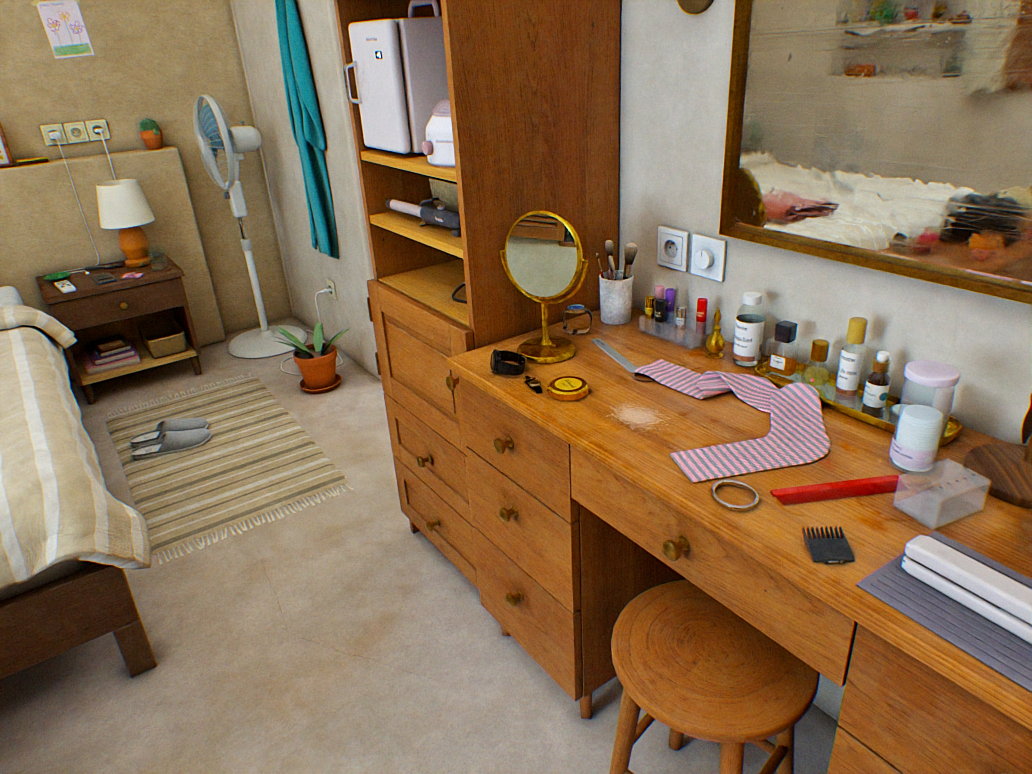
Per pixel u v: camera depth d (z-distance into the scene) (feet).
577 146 4.887
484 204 4.614
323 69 8.878
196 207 11.548
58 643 5.275
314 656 5.807
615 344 4.852
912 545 2.676
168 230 11.063
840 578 2.738
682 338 4.784
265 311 12.754
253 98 11.390
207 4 10.719
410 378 5.890
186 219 11.159
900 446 3.311
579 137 4.872
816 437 3.630
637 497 3.614
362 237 9.447
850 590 2.679
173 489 8.099
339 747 5.047
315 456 8.573
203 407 9.903
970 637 2.438
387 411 6.538
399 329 5.781
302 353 10.212
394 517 7.430
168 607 6.408
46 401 6.282
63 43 9.894
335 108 8.927
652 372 4.363
